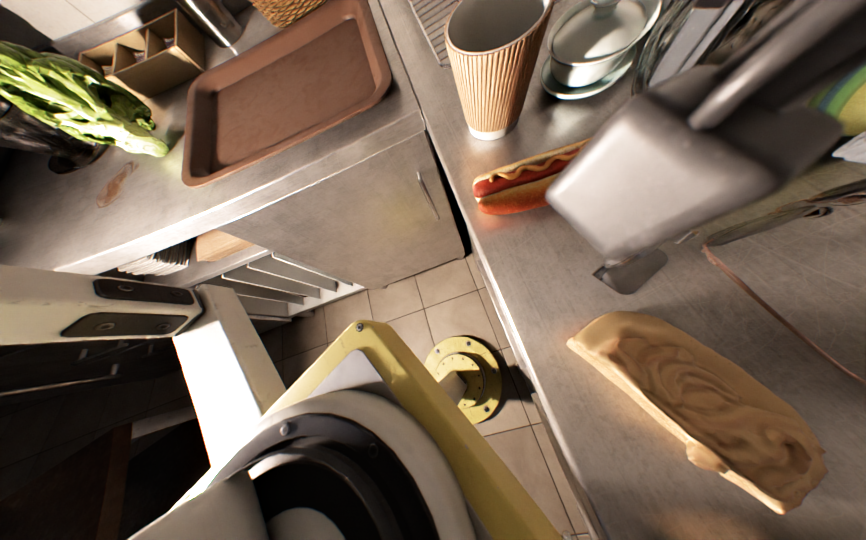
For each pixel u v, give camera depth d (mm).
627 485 189
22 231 553
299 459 96
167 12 626
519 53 219
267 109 488
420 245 833
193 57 588
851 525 168
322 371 135
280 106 479
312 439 101
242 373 175
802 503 172
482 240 280
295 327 1360
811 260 204
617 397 204
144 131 505
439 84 381
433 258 978
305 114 450
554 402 214
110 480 843
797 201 208
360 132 399
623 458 193
